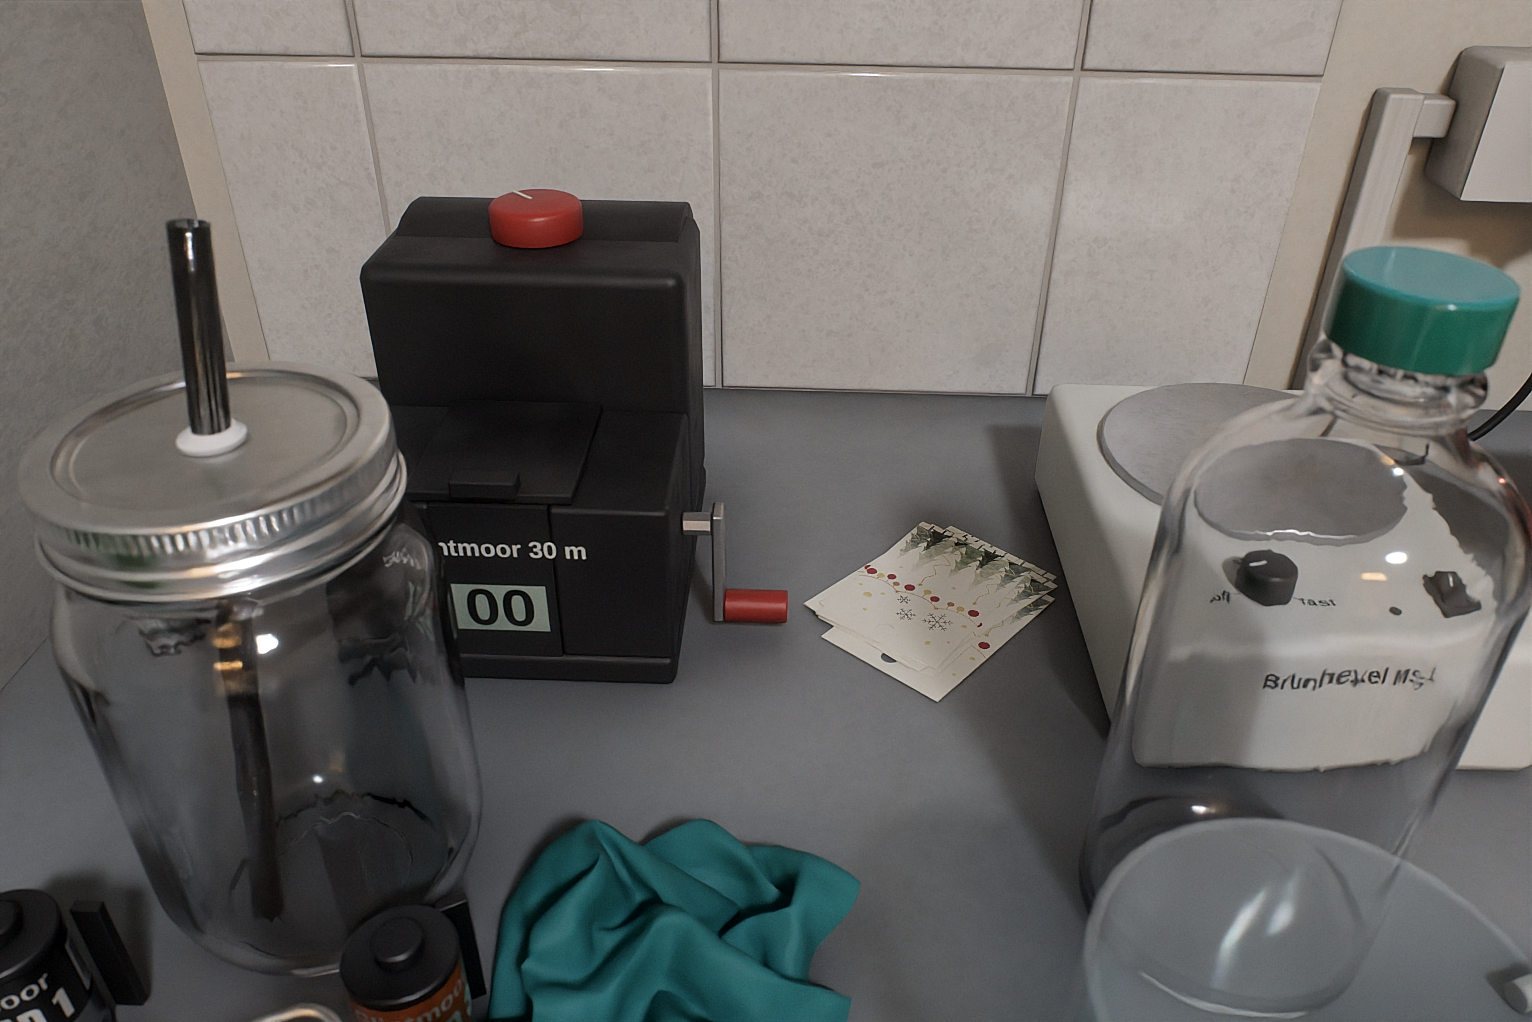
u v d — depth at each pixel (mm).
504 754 356
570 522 347
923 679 386
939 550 447
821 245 524
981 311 539
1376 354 209
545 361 390
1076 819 336
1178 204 508
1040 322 543
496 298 378
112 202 466
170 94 502
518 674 381
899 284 533
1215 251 519
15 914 248
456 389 397
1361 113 489
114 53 464
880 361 555
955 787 346
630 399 397
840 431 532
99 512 213
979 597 422
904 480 496
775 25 473
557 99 493
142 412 250
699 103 492
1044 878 318
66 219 437
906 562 440
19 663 417
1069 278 529
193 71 497
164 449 237
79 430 242
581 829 290
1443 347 203
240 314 559
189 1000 283
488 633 372
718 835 305
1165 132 491
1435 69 479
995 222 516
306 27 480
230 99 497
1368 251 220
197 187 525
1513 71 444
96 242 456
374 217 524
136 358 487
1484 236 517
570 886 288
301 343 560
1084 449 421
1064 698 380
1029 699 380
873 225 518
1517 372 552
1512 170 465
